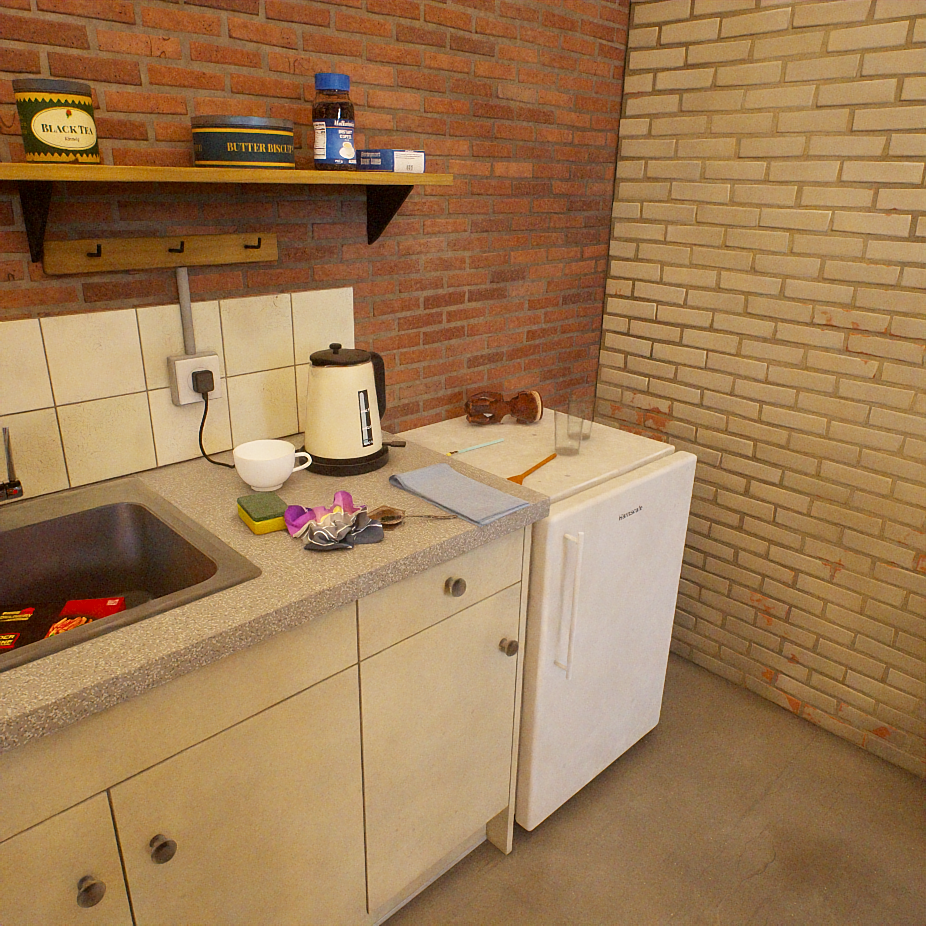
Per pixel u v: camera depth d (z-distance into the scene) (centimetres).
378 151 145.8
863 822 181.0
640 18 201.6
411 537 119.4
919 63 159.0
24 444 126.8
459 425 192.8
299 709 112.4
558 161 200.7
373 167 147.9
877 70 164.8
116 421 136.5
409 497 134.2
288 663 108.3
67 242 121.8
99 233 126.8
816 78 174.1
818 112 175.4
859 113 169.2
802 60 175.5
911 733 194.1
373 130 158.5
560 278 214.8
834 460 192.0
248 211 144.1
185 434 146.7
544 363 220.0
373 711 124.3
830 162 176.1
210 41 130.8
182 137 131.8
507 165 187.8
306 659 110.6
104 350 131.7
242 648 96.8
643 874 166.2
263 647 104.3
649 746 203.9
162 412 142.2
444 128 170.9
